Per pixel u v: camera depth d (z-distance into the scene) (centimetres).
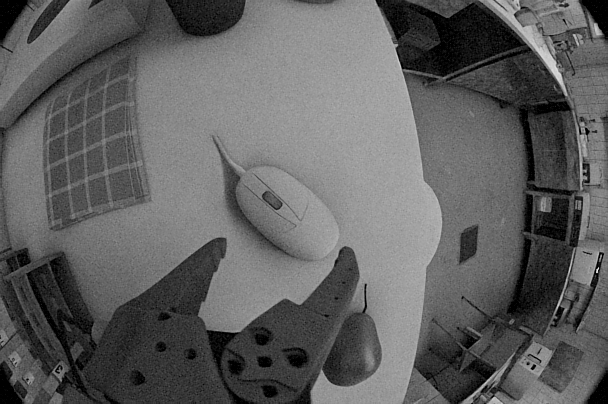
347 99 18.4
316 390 21.9
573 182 99.6
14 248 9.0
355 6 17.3
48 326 6.7
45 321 6.6
